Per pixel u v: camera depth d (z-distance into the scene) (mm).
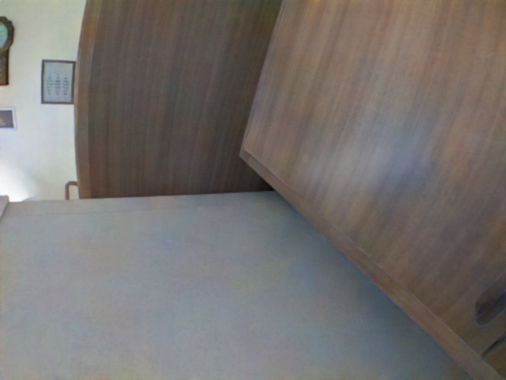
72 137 1698
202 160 463
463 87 135
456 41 132
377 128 204
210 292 228
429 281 160
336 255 344
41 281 160
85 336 139
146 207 320
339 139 242
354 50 217
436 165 159
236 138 479
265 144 355
